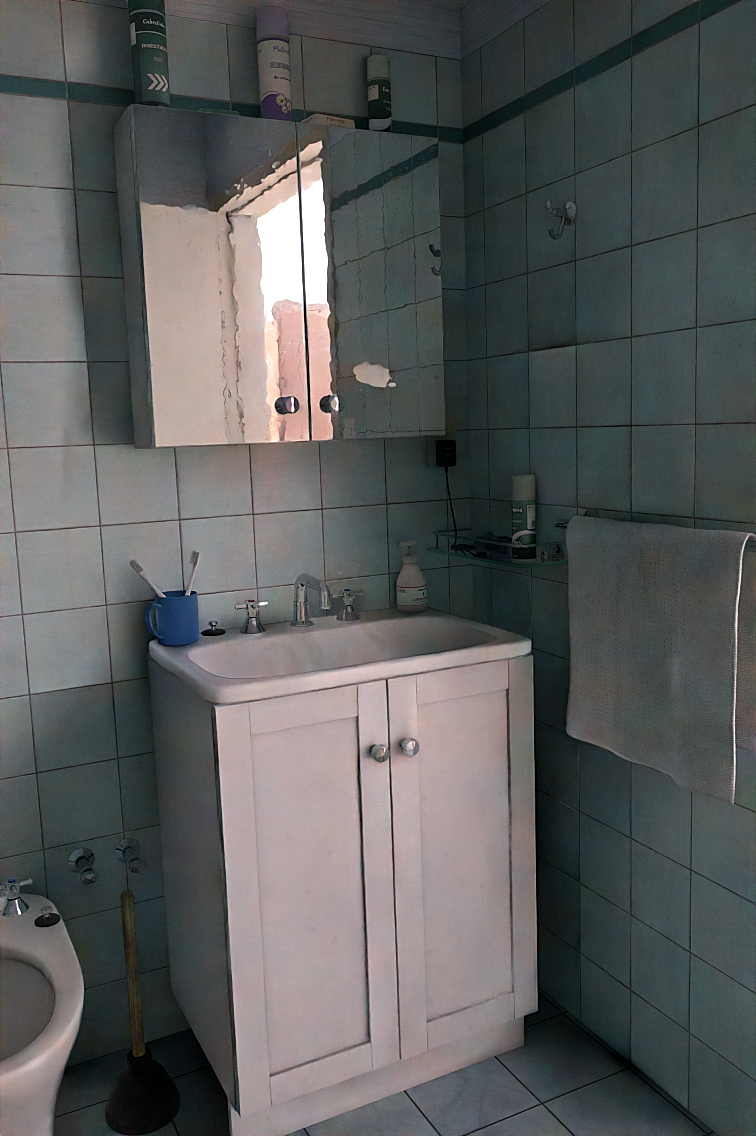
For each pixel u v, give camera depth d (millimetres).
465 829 1780
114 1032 1974
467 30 2049
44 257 1753
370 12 1978
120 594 1881
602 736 1731
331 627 1964
